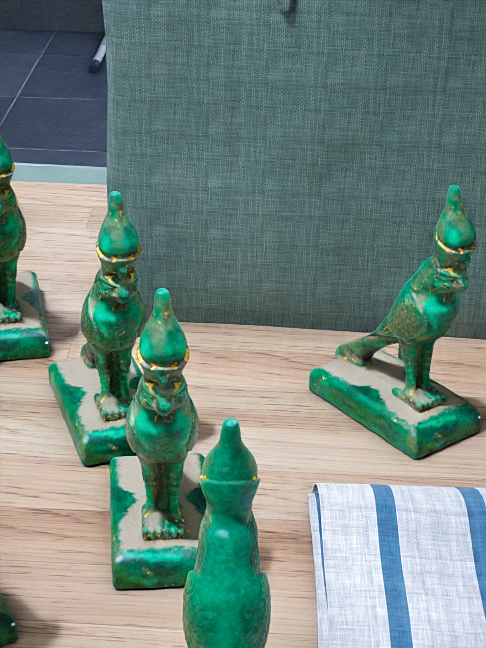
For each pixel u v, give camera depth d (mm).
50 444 728
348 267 823
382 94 767
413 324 705
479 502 654
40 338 804
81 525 666
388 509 648
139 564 619
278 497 690
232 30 757
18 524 665
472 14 740
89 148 3505
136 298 690
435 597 613
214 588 489
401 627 593
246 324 851
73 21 4400
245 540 492
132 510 648
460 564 632
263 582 497
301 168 793
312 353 821
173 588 625
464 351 828
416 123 774
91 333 692
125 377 721
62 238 959
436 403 734
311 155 788
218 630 489
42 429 741
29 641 592
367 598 610
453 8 739
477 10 739
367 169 790
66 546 651
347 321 843
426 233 807
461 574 628
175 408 584
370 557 633
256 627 493
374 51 755
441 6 740
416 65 758
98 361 712
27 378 788
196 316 850
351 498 651
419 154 783
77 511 676
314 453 726
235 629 489
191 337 836
